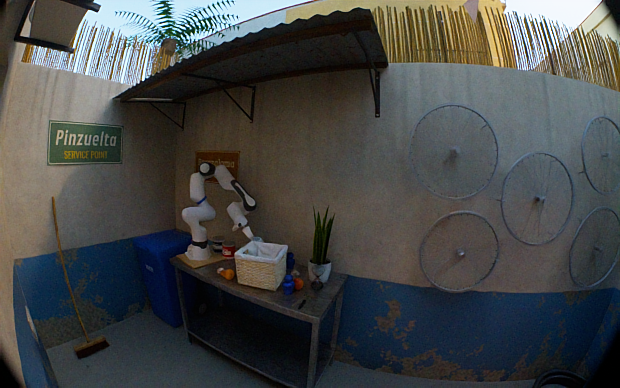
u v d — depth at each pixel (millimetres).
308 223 1602
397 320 1340
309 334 1631
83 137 1306
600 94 639
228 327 1643
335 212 1516
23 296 737
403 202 1328
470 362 1085
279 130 1677
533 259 949
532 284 938
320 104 1534
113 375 939
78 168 1293
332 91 1493
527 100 945
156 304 1733
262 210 1764
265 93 1722
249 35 847
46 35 548
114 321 1493
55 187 1113
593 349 525
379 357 1387
